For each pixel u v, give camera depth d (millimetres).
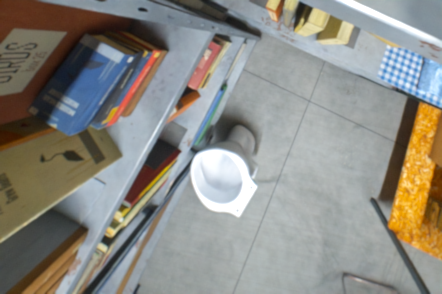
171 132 798
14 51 292
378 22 84
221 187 1005
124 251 580
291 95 1396
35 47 314
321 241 1208
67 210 391
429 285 1183
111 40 383
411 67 490
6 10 265
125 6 214
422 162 1138
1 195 261
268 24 499
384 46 500
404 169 1128
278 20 477
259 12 506
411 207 1083
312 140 1336
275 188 1261
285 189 1263
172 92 452
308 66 1448
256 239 1196
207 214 1213
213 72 847
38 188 291
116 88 367
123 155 419
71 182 325
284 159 1302
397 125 1383
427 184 1113
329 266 1182
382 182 1297
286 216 1230
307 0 101
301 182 1276
